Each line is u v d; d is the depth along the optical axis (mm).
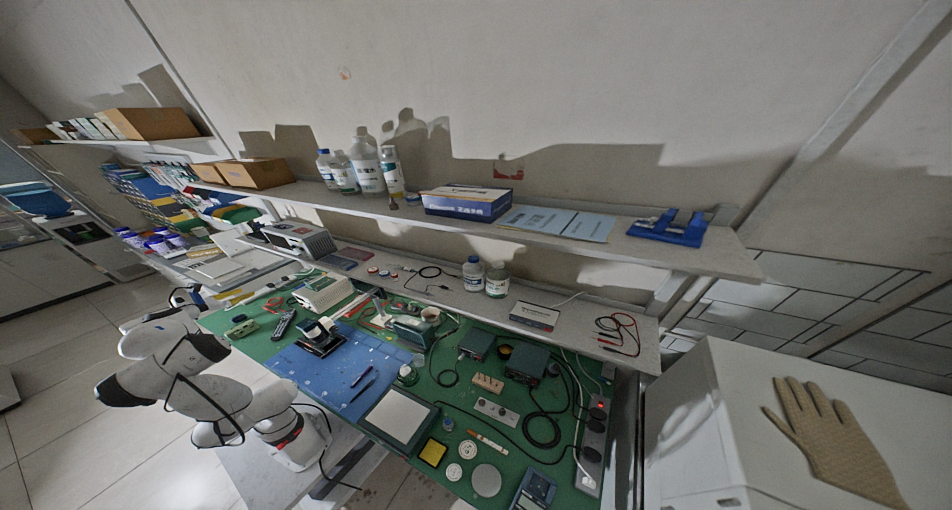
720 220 509
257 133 1065
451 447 782
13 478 1291
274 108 923
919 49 325
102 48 1174
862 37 337
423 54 587
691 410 544
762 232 519
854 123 384
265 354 1126
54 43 1350
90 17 1062
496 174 700
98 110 1678
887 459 379
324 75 740
